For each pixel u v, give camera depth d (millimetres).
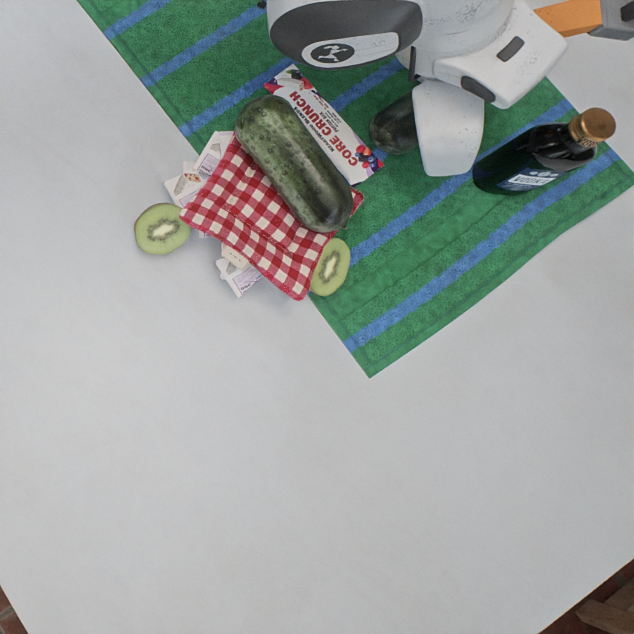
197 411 672
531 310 699
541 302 701
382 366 680
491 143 734
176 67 749
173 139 735
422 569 643
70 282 699
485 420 674
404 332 688
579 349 690
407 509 654
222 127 734
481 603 637
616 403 679
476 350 689
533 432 672
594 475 663
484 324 695
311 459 663
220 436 667
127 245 709
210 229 631
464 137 590
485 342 691
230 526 649
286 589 637
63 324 690
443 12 485
